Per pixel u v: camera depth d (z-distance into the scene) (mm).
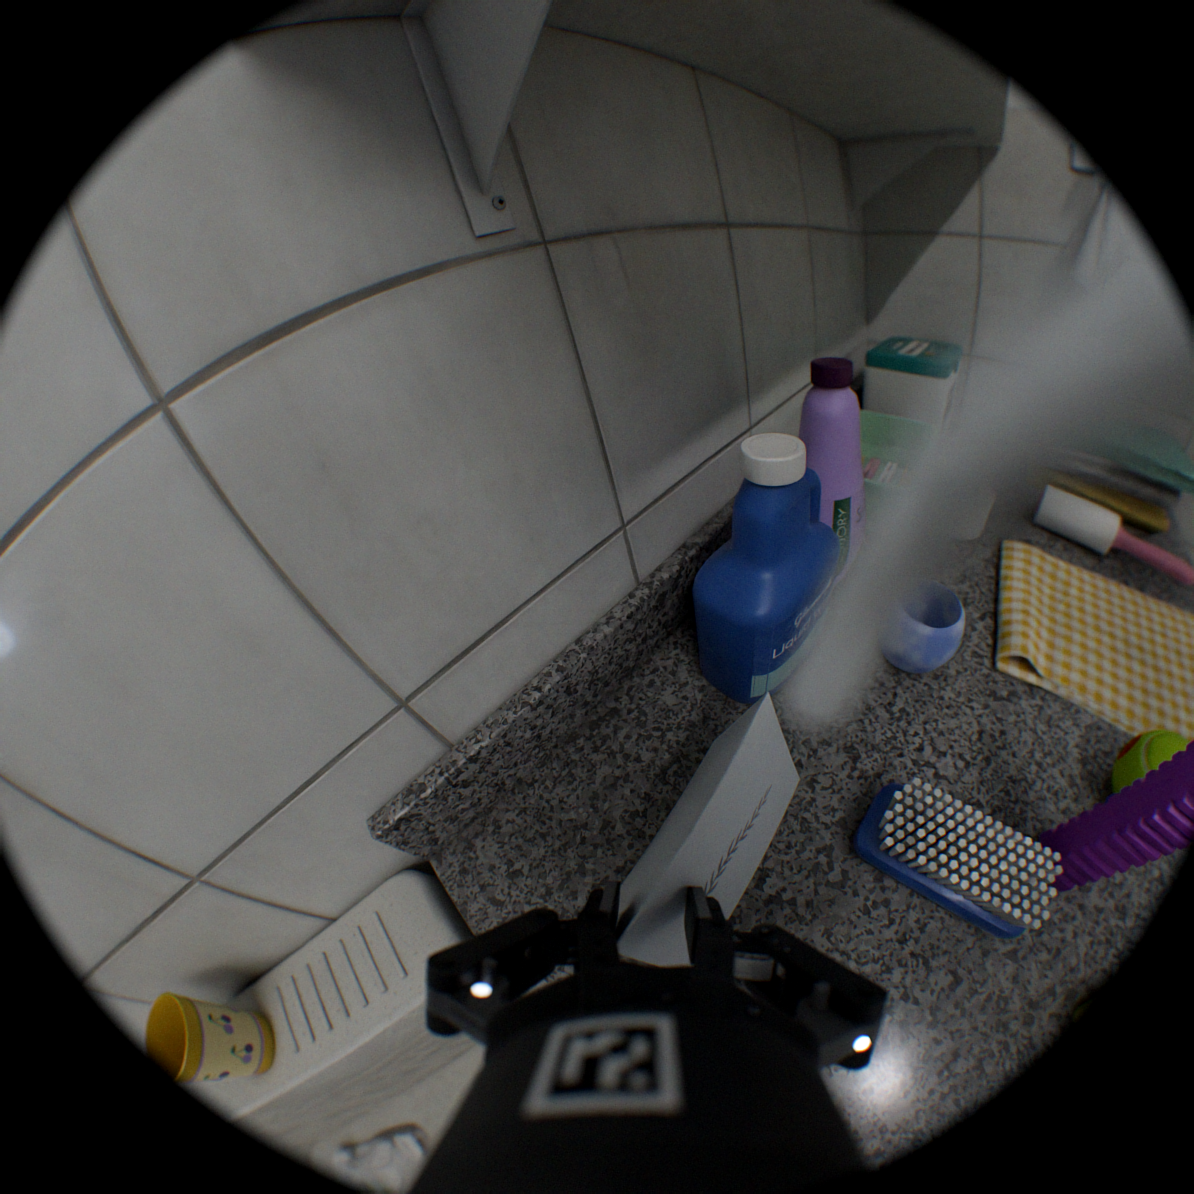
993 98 114
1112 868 80
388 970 192
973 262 351
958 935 130
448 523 204
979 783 188
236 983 171
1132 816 74
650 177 191
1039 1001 76
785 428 436
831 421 258
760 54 137
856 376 579
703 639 286
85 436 75
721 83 181
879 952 143
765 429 402
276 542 146
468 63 85
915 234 388
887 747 234
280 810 180
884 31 83
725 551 266
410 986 183
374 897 237
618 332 229
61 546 78
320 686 182
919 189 334
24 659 69
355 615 185
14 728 65
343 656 186
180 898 136
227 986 164
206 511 120
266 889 182
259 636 152
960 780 195
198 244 78
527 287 179
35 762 73
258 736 162
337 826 212
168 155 52
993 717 214
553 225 171
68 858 82
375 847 240
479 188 136
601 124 154
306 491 149
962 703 232
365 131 94
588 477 259
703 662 310
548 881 232
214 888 153
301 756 183
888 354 425
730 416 346
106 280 60
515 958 96
